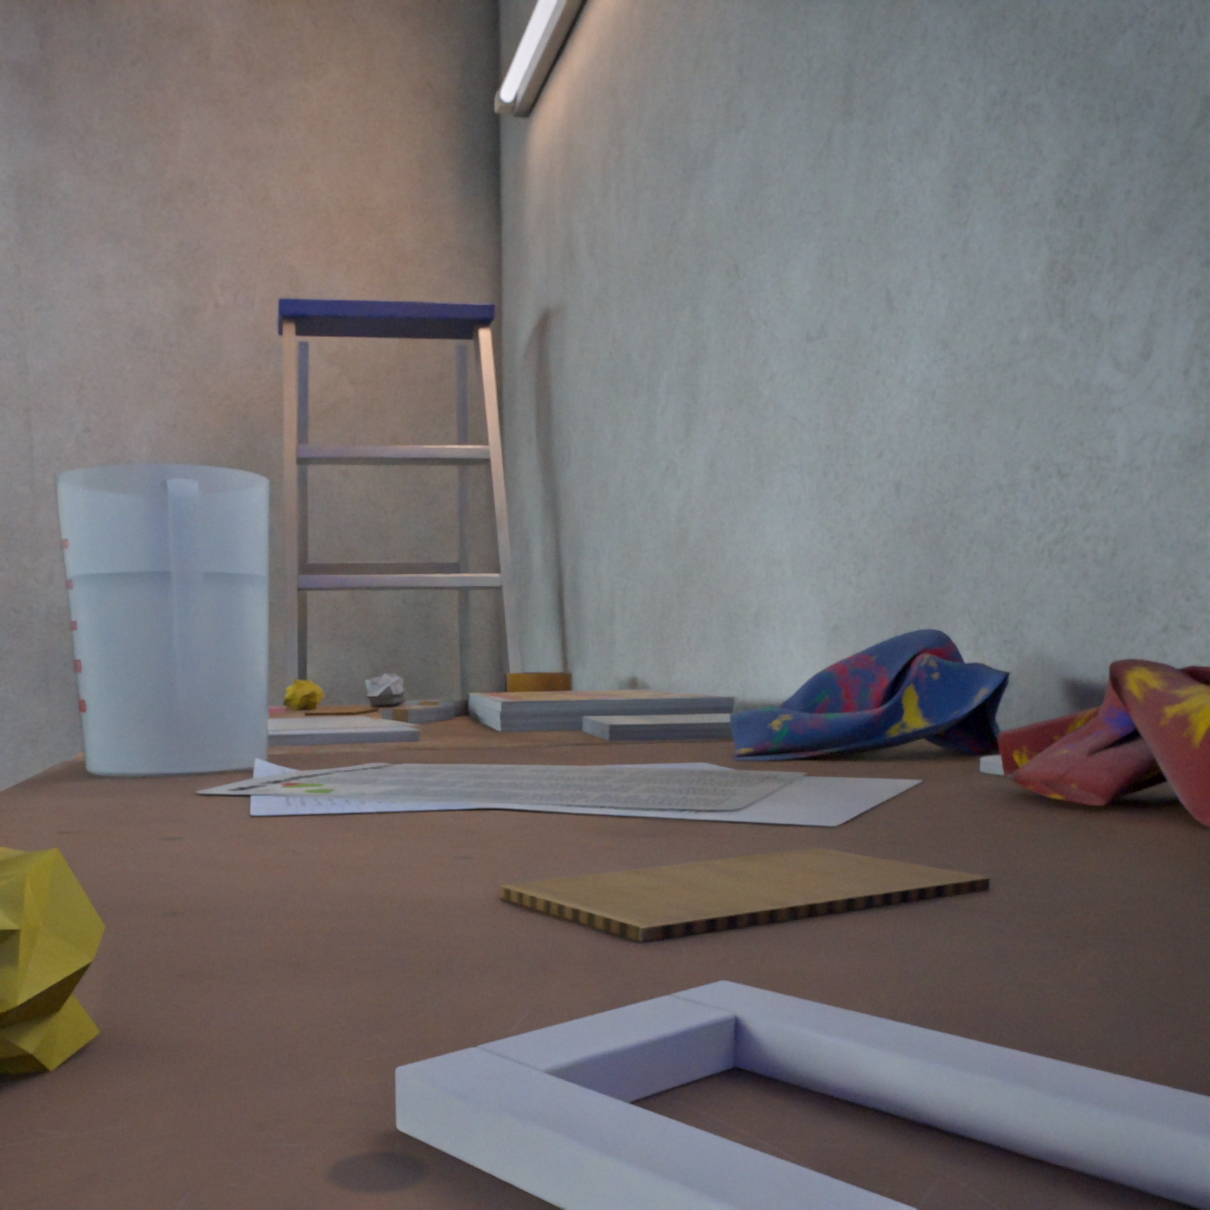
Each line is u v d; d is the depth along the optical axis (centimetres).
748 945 30.5
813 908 33.6
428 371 287.8
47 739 288.4
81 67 267.4
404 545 293.3
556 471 241.6
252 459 285.2
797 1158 17.6
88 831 53.5
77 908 22.4
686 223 165.5
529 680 192.0
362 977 28.0
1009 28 94.8
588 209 212.0
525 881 39.7
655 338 179.9
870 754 86.9
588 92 209.2
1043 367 92.4
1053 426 91.5
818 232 127.6
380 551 292.7
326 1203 16.4
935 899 35.7
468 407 290.4
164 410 280.8
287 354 235.7
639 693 138.4
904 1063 18.8
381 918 34.4
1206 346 76.6
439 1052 22.6
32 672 285.6
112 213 272.8
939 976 27.2
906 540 112.8
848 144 120.6
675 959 29.2
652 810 56.6
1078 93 87.4
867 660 88.9
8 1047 21.0
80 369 276.9
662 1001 22.0
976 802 58.4
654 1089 20.1
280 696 294.6
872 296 117.2
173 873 42.4
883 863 39.6
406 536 293.0
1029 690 95.6
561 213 230.1
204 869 43.1
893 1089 19.0
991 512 99.6
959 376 103.4
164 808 61.6
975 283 100.6
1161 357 80.4
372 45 275.1
